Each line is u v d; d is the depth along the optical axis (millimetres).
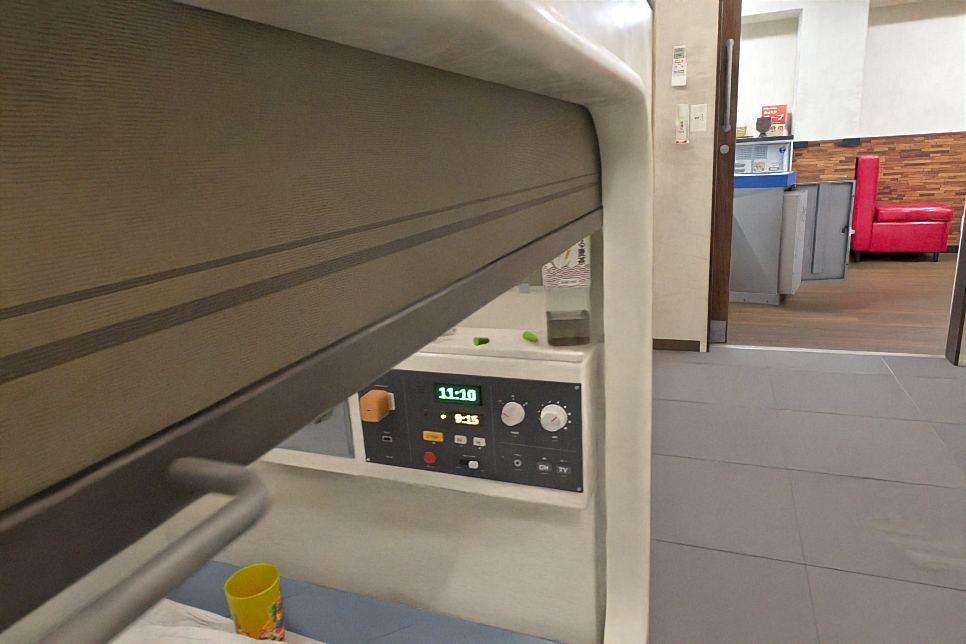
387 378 905
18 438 141
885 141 5201
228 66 196
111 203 161
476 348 843
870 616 1356
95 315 158
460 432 883
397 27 220
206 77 188
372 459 956
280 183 222
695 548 1621
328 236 250
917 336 3173
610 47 537
